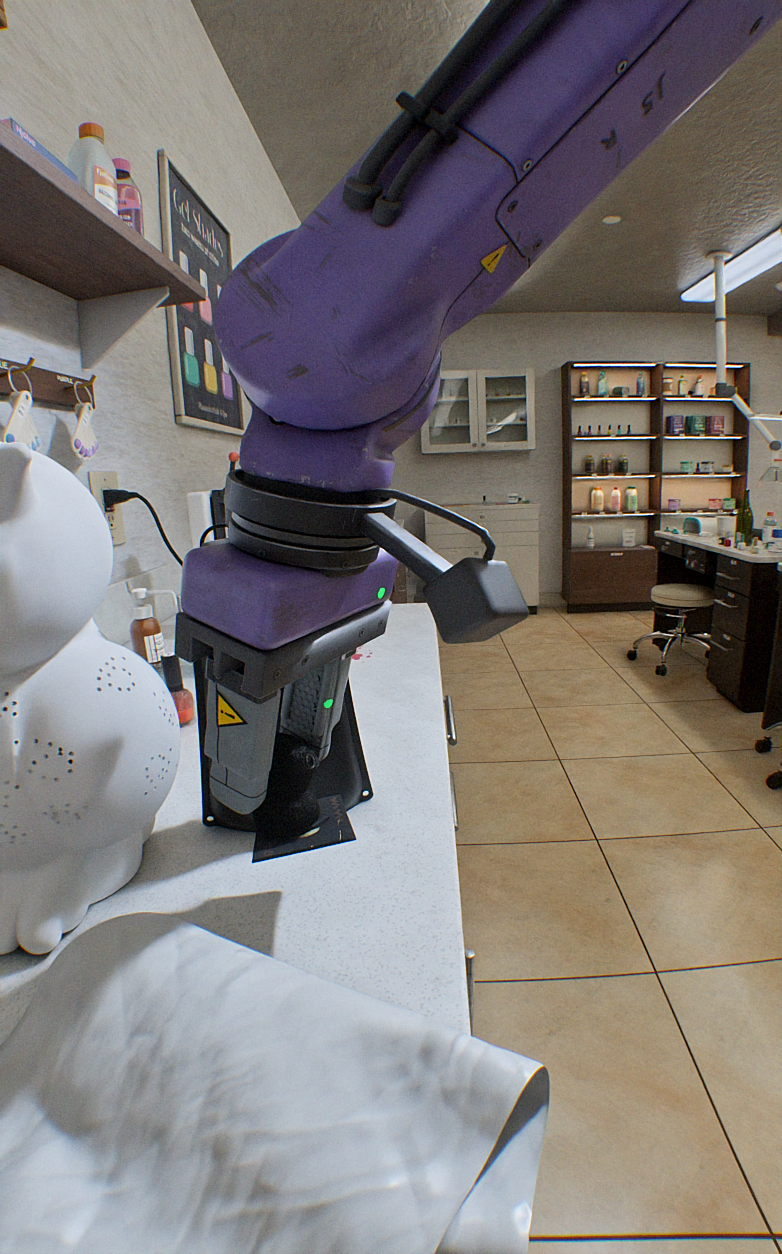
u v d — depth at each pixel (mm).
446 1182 152
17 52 579
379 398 190
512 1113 182
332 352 180
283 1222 143
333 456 209
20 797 247
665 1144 810
